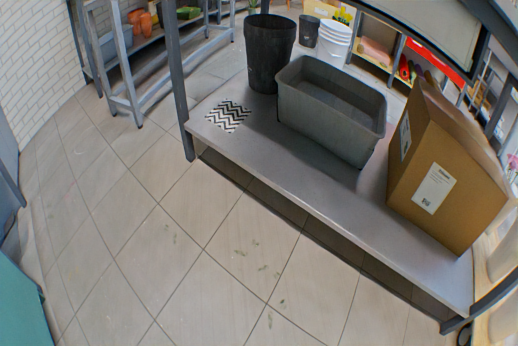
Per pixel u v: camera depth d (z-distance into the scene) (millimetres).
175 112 1259
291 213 894
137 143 1092
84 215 798
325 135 786
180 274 717
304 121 812
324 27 1442
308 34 1924
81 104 1373
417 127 535
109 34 1493
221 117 902
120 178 946
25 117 995
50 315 486
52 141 1101
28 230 667
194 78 1515
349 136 714
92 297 599
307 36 1943
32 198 790
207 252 777
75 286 601
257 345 599
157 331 588
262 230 843
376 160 816
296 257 784
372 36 2056
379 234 617
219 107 944
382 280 721
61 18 1021
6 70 621
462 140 410
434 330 558
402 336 577
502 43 113
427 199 553
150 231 801
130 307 616
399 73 1660
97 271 664
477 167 368
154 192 913
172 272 717
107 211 829
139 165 1000
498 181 328
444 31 229
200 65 1649
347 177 750
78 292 591
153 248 761
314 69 970
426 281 508
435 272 522
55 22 976
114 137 1120
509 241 369
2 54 514
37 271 568
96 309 577
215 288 701
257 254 785
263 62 901
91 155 1026
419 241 596
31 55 858
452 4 187
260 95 1021
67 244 695
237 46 1914
